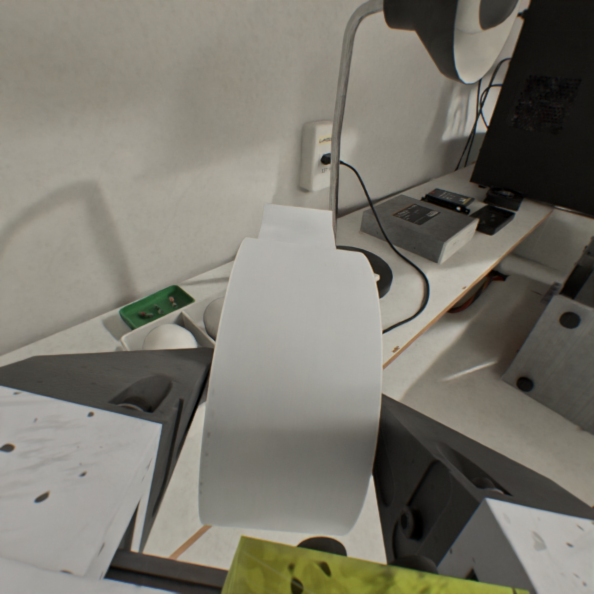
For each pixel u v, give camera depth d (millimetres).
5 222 351
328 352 95
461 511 59
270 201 603
